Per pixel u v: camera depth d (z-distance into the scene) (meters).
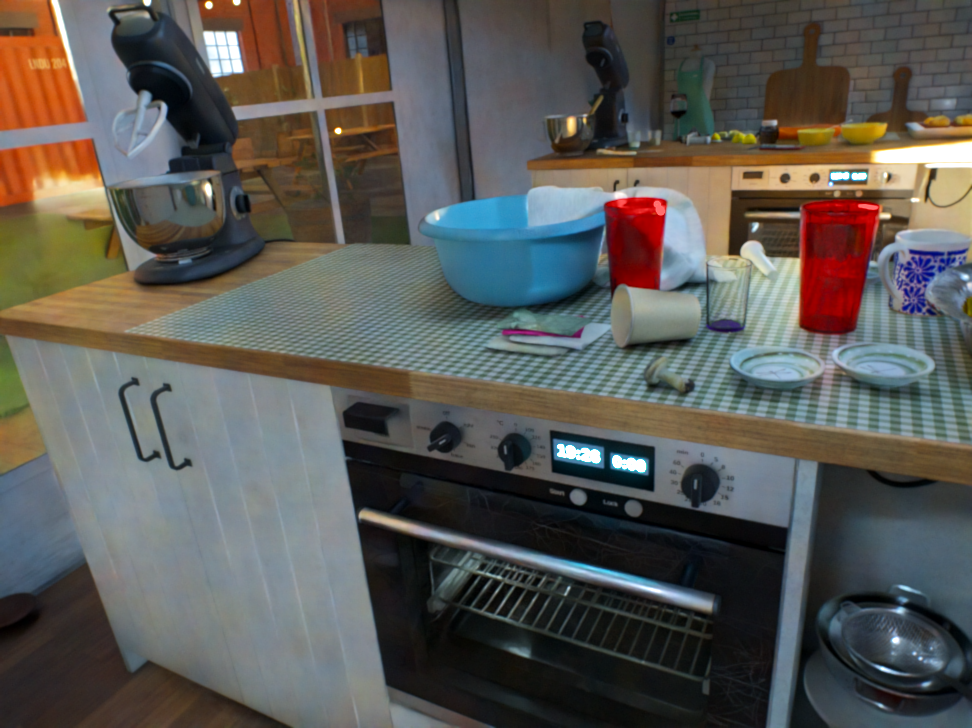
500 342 0.919
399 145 3.333
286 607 1.249
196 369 1.112
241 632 1.360
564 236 1.006
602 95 3.190
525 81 4.303
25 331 1.291
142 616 1.541
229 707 1.570
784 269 1.157
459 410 0.885
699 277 1.108
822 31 6.166
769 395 0.735
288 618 1.260
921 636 1.216
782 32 6.309
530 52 4.308
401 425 0.943
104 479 1.391
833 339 0.861
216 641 1.422
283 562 1.200
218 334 1.093
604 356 0.874
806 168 2.491
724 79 6.676
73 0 1.929
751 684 0.832
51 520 2.041
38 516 2.007
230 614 1.353
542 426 0.834
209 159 1.531
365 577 1.111
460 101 3.699
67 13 1.912
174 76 1.394
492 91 3.966
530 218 1.225
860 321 0.909
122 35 1.345
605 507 0.836
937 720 1.166
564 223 0.988
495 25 3.914
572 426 0.814
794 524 0.752
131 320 1.213
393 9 3.180
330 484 1.062
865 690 1.124
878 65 6.068
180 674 1.561
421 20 3.385
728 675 0.843
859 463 0.659
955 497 1.202
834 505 1.310
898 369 0.745
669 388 0.772
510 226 1.258
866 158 2.380
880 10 5.912
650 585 0.779
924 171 2.568
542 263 1.018
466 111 3.732
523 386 0.812
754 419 0.693
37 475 1.992
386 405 0.942
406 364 0.906
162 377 1.164
